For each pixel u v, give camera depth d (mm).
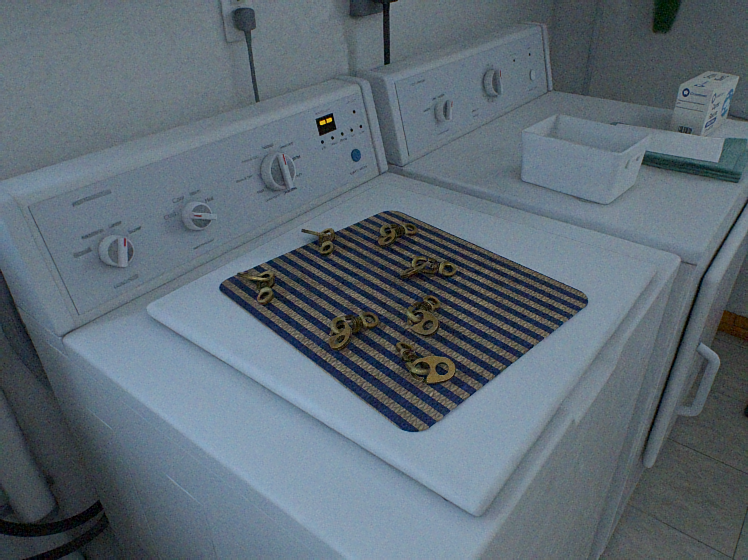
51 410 1019
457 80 1328
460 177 1153
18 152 841
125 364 691
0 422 868
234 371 678
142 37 930
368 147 1140
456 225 930
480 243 879
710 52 1843
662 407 1191
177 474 676
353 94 1095
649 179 1132
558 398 604
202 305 751
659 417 1206
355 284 783
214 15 1018
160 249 832
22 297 762
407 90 1197
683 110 1312
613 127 1100
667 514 1545
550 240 884
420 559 480
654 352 1028
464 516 513
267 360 658
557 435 592
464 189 1131
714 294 1032
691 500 1580
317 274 806
